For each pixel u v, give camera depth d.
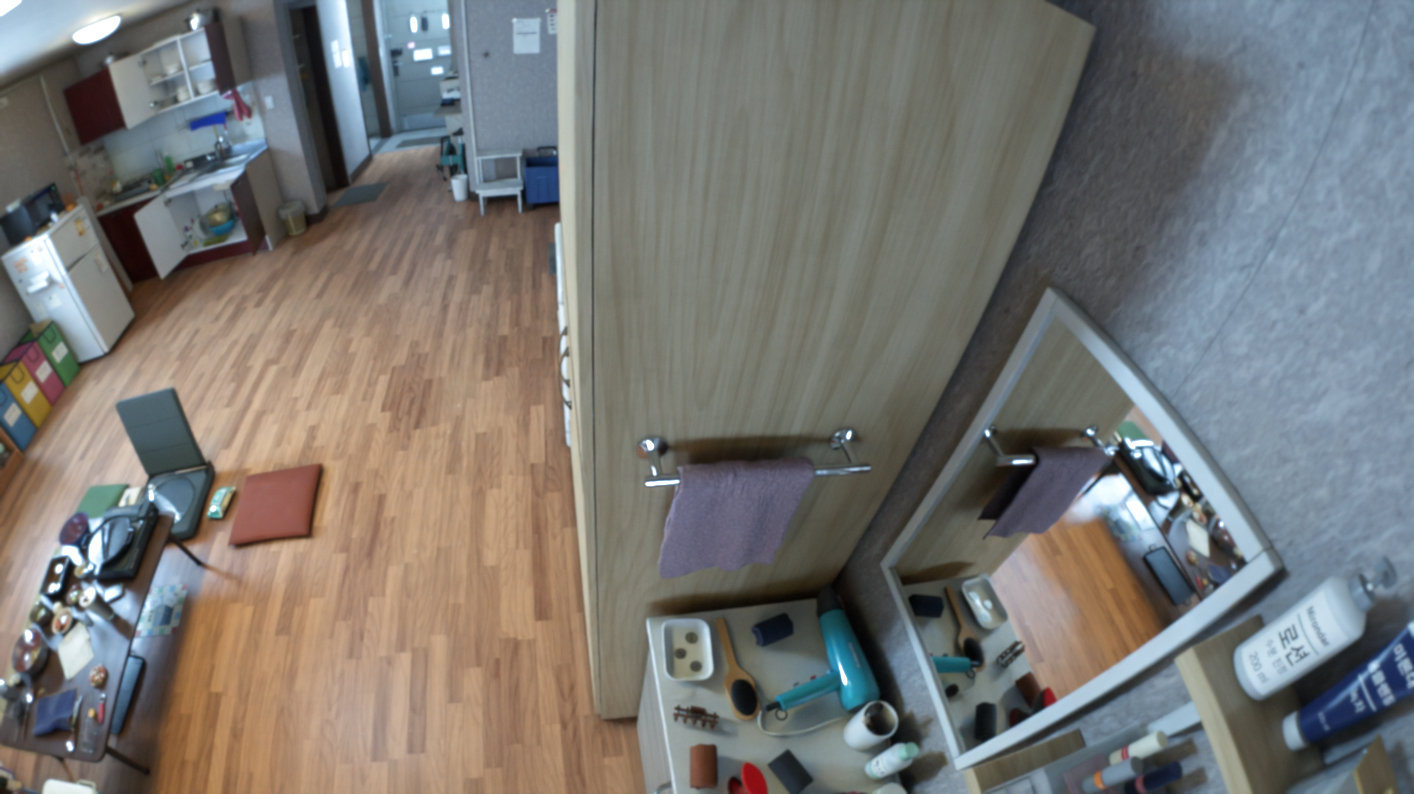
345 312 3.365
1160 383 0.428
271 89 3.299
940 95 0.439
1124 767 0.381
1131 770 0.372
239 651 1.883
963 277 0.631
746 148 0.487
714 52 0.406
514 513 2.388
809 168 0.508
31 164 2.255
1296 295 0.249
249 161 3.442
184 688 1.752
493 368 3.002
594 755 1.777
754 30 0.390
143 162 3.351
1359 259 0.176
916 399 0.809
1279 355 0.281
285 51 3.134
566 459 2.598
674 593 1.189
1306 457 0.267
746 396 0.765
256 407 2.761
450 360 3.039
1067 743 0.545
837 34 0.392
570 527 2.357
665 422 0.786
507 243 4.002
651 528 0.987
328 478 2.459
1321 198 0.194
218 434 2.620
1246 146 0.250
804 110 0.457
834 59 0.413
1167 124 0.328
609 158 0.483
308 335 3.199
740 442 0.840
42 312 2.612
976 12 0.360
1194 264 0.354
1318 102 0.156
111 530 1.672
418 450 2.593
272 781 1.597
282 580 2.101
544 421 2.751
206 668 1.818
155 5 1.916
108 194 3.300
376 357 3.049
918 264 0.613
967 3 0.353
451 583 2.156
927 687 0.918
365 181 5.089
